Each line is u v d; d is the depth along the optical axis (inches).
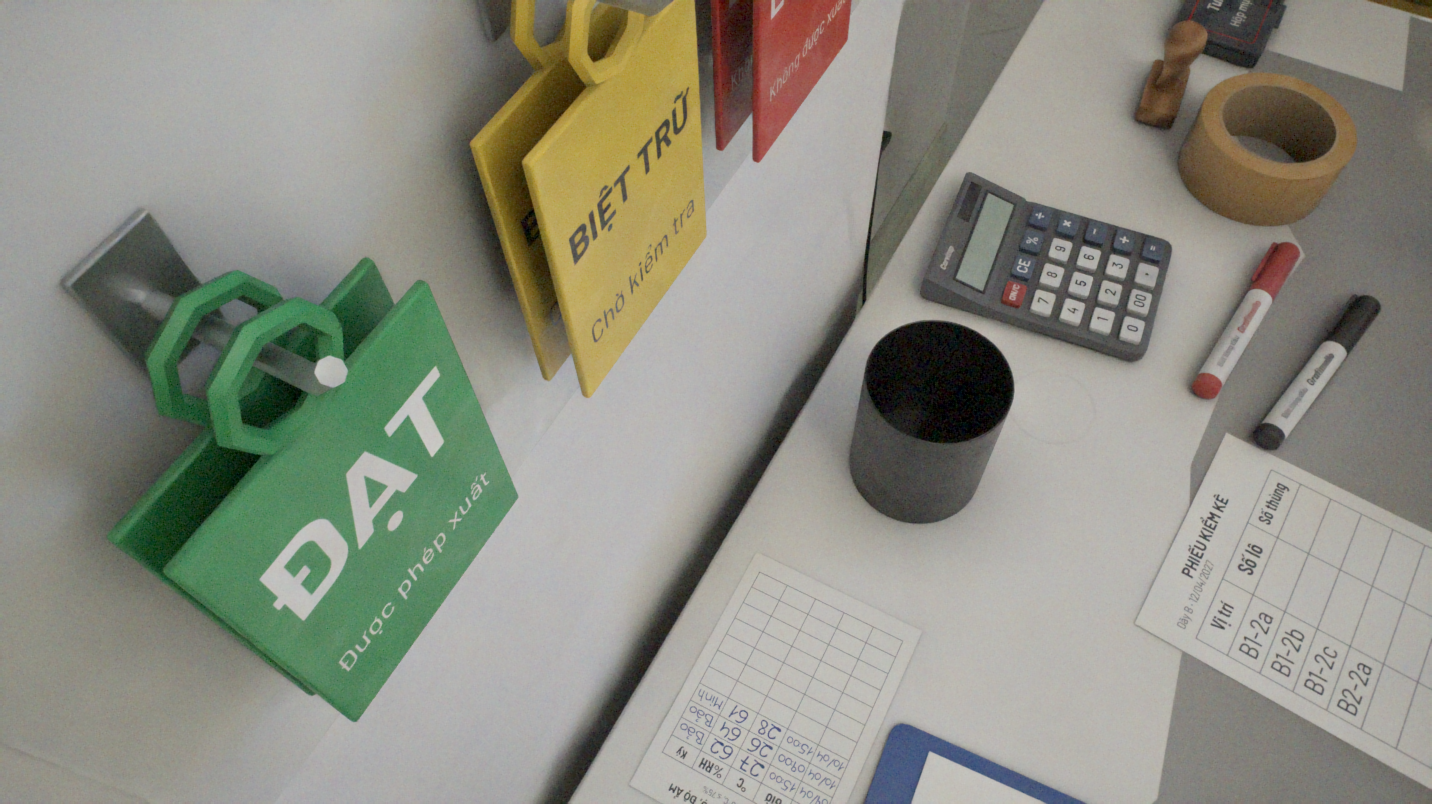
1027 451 25.32
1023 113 31.37
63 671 7.84
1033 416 25.84
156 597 8.43
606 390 16.12
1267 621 22.95
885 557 23.94
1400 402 25.87
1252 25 32.35
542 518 15.92
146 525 7.13
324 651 8.85
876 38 21.44
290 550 7.80
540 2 9.80
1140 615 23.07
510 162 9.34
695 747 21.74
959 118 74.42
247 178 7.47
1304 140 29.61
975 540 24.12
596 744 24.73
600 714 23.92
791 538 24.23
